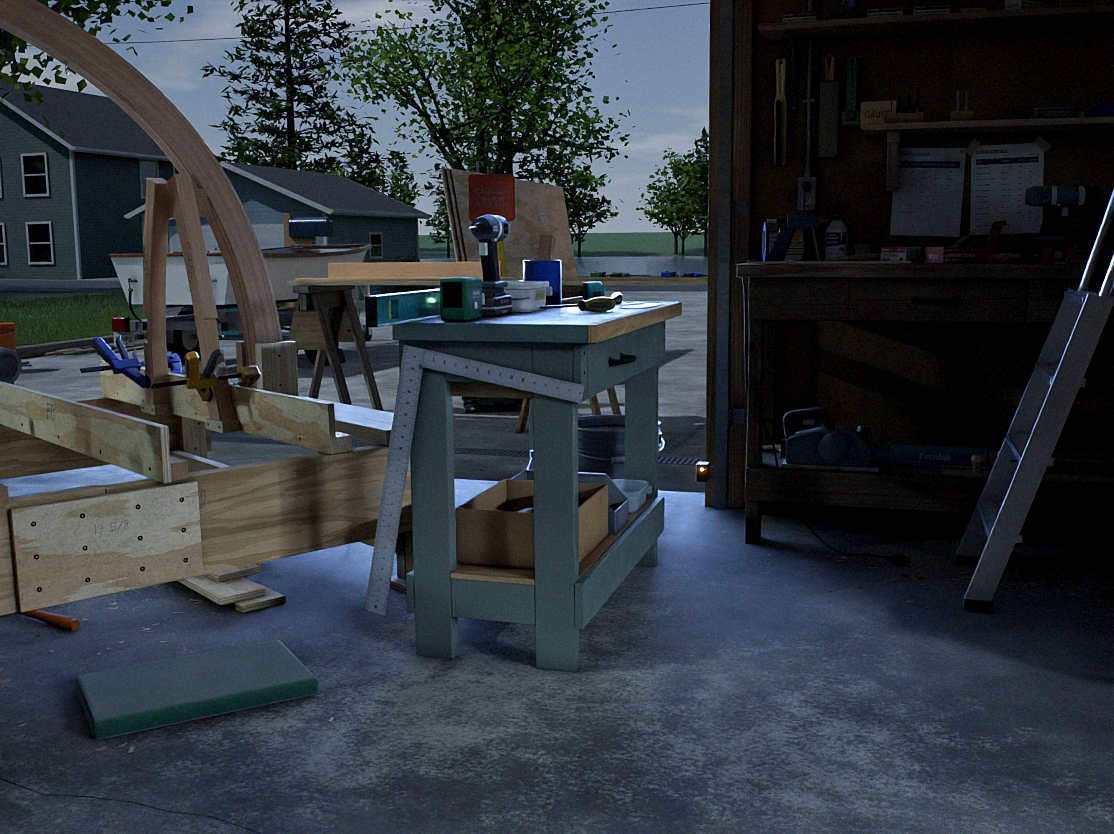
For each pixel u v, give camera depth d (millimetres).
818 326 3708
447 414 2381
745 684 2305
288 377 3387
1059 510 3092
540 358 2294
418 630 2475
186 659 2366
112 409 3824
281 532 2668
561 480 2321
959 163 3501
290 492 2673
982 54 3434
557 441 2311
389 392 6996
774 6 3594
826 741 2034
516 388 2308
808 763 1948
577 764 1956
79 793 1855
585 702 2223
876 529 3543
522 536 2437
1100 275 2934
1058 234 3448
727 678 2338
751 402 3321
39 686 2316
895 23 3292
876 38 3518
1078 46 3350
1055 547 3307
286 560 3253
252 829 1740
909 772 1908
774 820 1755
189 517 2485
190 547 2494
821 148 3585
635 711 2177
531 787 1873
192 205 3078
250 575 3106
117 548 2380
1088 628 2607
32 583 2266
